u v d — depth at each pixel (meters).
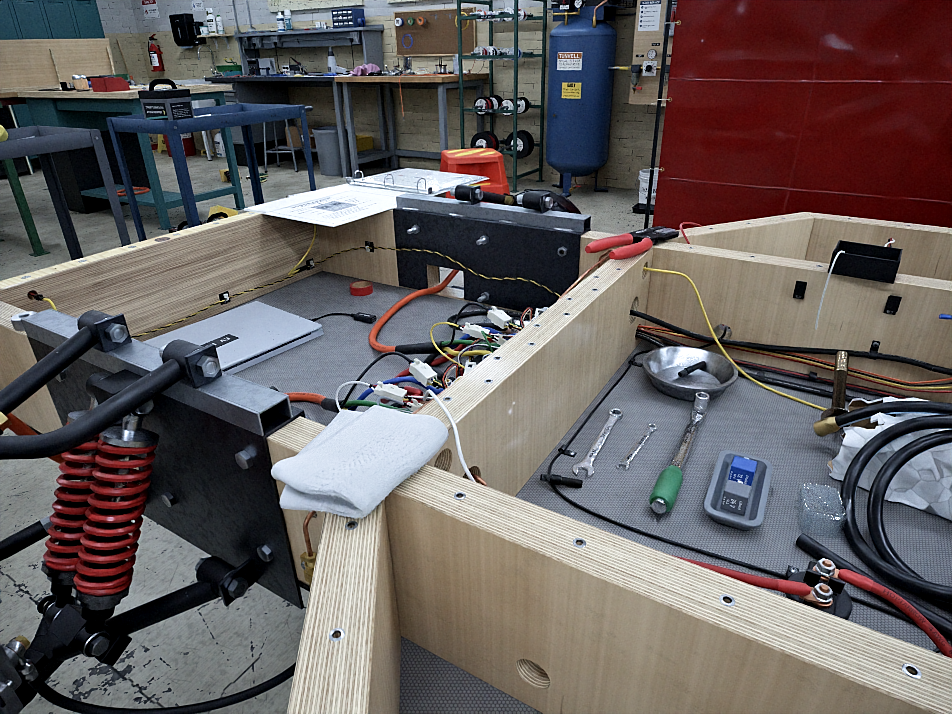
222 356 1.064
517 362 0.677
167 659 1.187
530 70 5.106
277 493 0.581
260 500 0.600
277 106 3.240
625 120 4.867
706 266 1.027
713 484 0.732
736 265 1.000
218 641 1.223
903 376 0.934
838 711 0.344
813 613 0.370
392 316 1.265
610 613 0.410
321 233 1.483
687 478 0.774
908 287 0.882
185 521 0.725
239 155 6.469
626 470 0.790
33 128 2.526
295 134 6.369
